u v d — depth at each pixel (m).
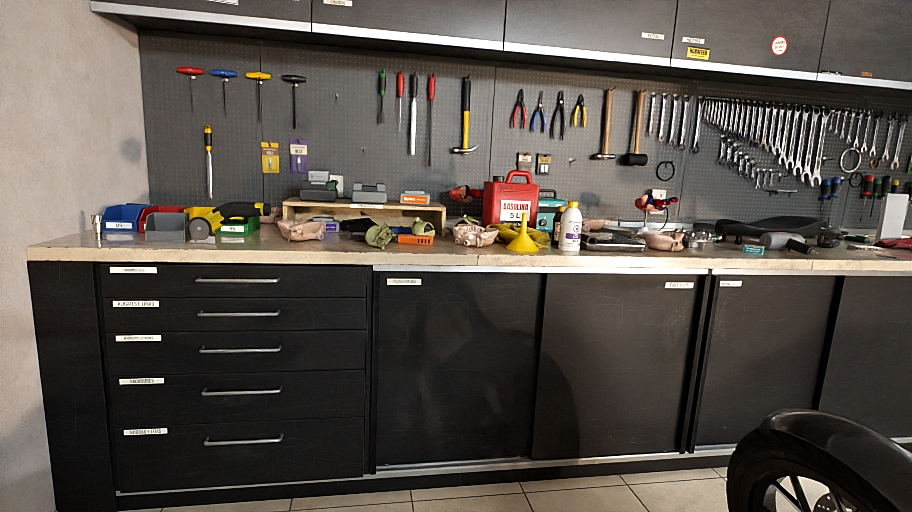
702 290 1.824
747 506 1.318
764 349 1.963
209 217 1.548
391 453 1.760
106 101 1.806
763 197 2.724
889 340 2.031
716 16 2.086
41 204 1.447
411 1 1.861
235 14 1.765
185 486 1.591
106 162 1.812
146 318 1.470
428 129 2.330
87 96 1.681
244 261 1.493
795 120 2.645
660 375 1.864
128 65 1.971
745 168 2.669
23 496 1.386
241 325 1.524
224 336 1.521
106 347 1.484
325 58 2.190
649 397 1.874
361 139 2.284
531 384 1.807
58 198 1.528
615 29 2.020
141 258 1.440
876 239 2.488
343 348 1.596
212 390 1.547
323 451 1.653
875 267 1.921
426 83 2.288
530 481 1.904
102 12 1.702
